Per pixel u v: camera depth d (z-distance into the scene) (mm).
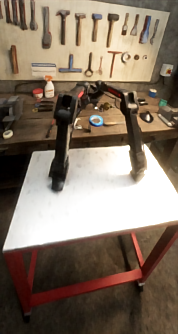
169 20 1374
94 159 697
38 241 414
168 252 952
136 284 814
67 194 539
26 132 860
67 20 1165
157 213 507
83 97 766
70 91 570
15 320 687
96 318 710
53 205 501
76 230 444
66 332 671
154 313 737
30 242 411
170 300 778
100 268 862
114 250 939
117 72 1467
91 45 1293
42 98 1287
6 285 776
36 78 1311
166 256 934
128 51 1396
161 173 658
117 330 686
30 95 1321
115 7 1202
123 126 1003
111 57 1384
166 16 1330
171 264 903
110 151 753
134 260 904
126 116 646
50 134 862
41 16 1113
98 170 644
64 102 516
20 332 661
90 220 471
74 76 1384
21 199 510
